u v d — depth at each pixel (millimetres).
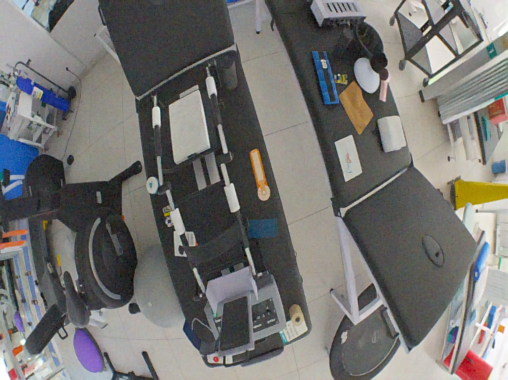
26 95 725
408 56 1221
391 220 695
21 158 1058
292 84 1401
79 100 1409
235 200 593
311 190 1355
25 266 1214
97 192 945
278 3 897
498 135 677
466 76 703
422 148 1377
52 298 695
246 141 848
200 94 708
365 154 846
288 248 823
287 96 1395
